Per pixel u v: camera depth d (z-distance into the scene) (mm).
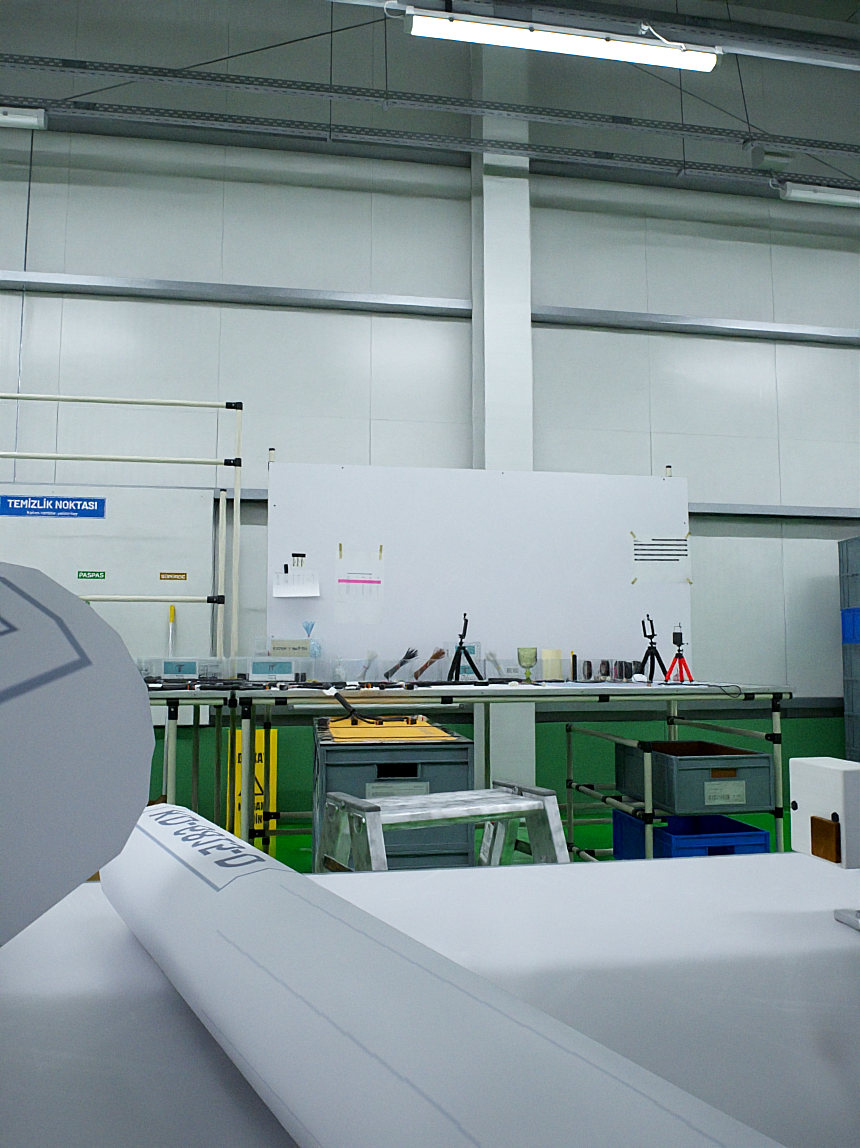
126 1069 322
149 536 5455
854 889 569
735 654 6245
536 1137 168
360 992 239
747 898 551
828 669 6360
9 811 120
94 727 140
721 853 3713
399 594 4313
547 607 4435
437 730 2667
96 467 5607
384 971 244
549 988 404
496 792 1922
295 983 260
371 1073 211
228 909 326
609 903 542
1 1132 277
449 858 2303
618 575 4514
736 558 6309
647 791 3342
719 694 3439
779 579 6353
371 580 4294
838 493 6495
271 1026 257
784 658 6308
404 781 2303
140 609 5409
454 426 6034
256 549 5736
